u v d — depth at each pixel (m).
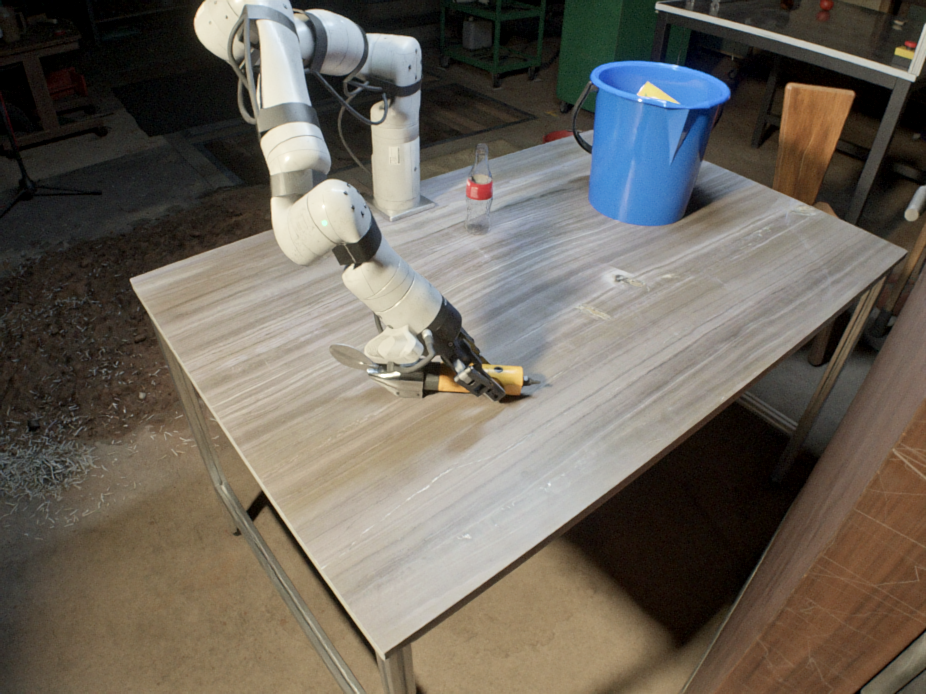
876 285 1.305
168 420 1.879
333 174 3.236
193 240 2.658
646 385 0.912
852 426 0.719
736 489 1.732
